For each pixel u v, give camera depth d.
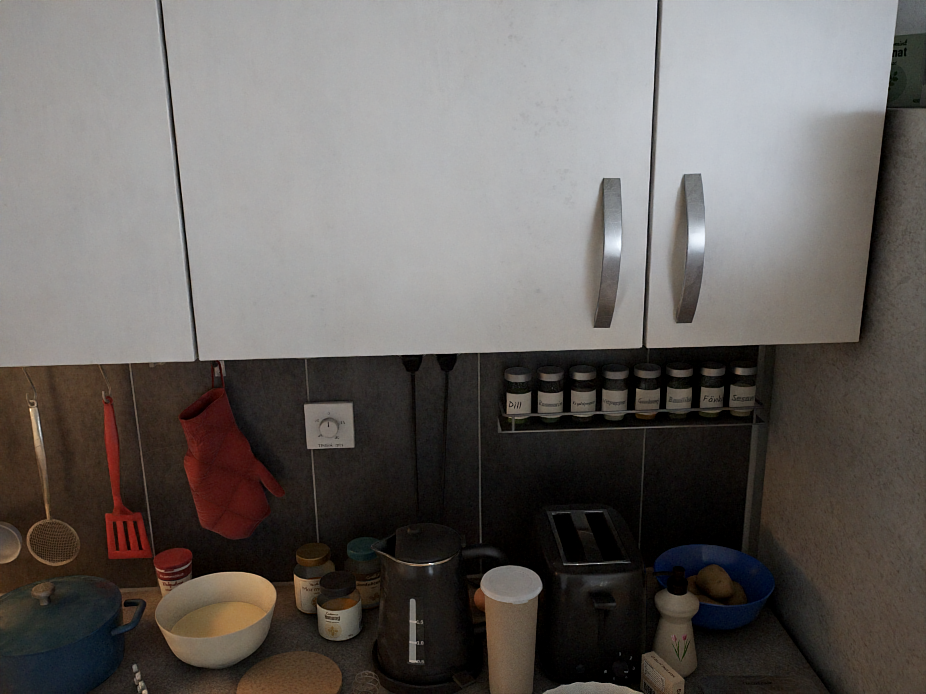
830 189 1.096
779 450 1.467
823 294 1.135
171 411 1.487
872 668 1.176
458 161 1.064
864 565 1.190
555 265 1.107
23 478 1.508
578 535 1.367
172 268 1.084
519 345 1.134
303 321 1.111
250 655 1.384
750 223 1.104
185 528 1.549
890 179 1.096
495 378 1.499
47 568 1.558
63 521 1.534
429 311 1.115
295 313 1.108
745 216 1.101
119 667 1.360
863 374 1.178
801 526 1.388
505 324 1.125
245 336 1.113
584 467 1.554
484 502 1.564
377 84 1.034
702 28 1.035
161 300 1.095
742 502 1.589
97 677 1.303
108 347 1.108
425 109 1.045
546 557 1.303
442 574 1.257
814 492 1.338
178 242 1.075
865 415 1.176
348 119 1.044
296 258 1.088
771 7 1.032
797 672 1.321
